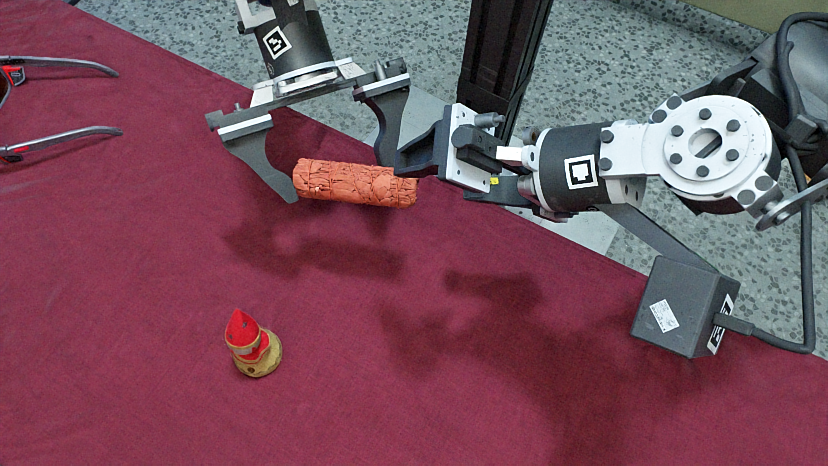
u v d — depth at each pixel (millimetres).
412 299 577
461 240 612
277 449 505
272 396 526
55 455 496
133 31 1727
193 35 1729
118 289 571
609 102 1663
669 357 558
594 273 599
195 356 541
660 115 311
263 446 505
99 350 541
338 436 512
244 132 444
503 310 575
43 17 747
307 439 510
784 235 1469
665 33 1810
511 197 453
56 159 642
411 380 538
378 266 593
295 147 662
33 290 567
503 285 588
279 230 609
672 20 1820
